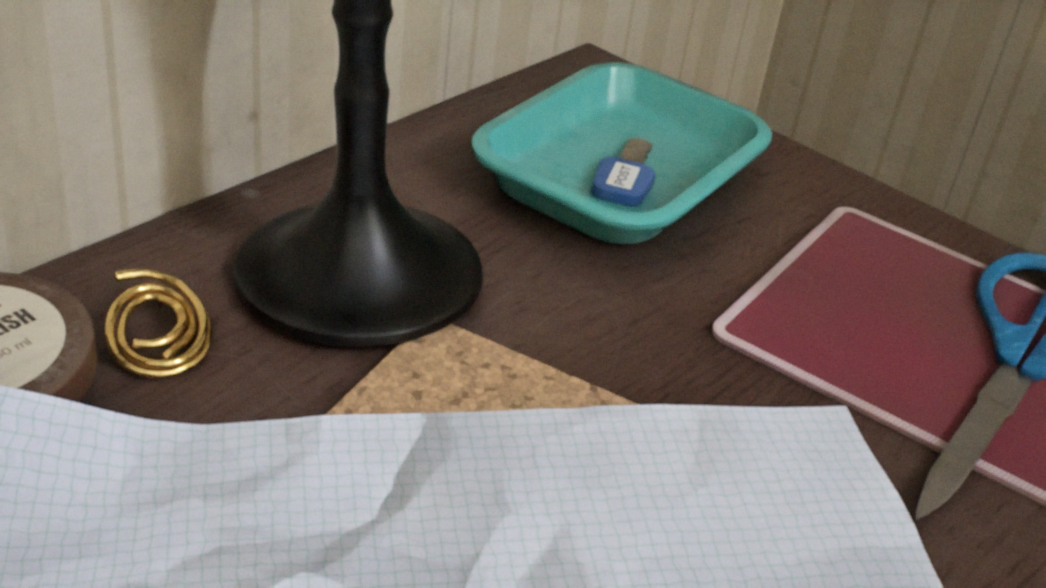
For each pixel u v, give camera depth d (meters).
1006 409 0.452
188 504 0.379
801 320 0.490
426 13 0.575
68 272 0.468
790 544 0.390
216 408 0.418
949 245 0.551
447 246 0.487
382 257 0.456
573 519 0.388
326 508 0.381
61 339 0.400
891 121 0.824
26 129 0.443
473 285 0.473
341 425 0.411
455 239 0.496
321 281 0.453
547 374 0.445
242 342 0.446
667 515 0.394
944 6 0.770
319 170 0.545
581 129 0.592
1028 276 0.538
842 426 0.442
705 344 0.475
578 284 0.497
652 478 0.406
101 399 0.415
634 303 0.491
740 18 0.809
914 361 0.476
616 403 0.436
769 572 0.380
